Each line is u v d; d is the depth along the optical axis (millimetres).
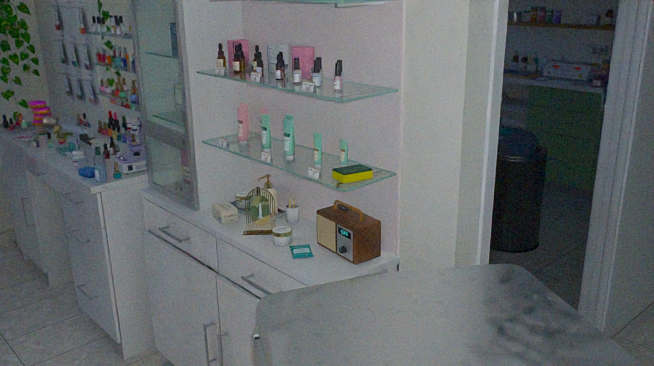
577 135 4736
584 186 4786
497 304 1459
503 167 3824
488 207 1850
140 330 2932
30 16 4019
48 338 3096
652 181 2787
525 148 3889
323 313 1432
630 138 2487
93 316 3052
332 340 1326
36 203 3451
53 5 3711
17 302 3446
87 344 3040
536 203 3892
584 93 4620
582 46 5074
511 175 3812
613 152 2534
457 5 1608
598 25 4859
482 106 1727
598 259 2689
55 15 3683
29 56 4070
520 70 5196
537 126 4972
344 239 1918
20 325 3216
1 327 3200
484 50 1672
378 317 1412
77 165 2824
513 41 5530
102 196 2649
